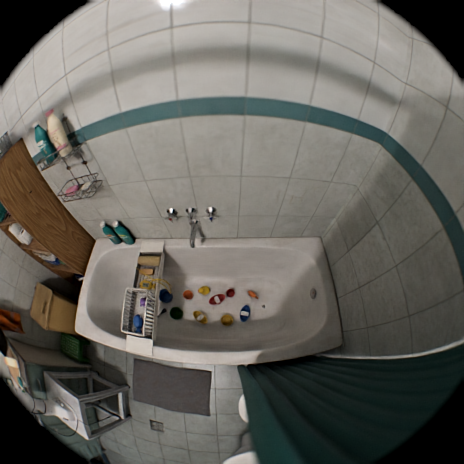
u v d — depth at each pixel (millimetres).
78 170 530
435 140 188
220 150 556
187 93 374
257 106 420
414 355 220
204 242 1015
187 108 416
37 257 772
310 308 937
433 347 154
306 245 1015
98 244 976
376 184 531
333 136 485
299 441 94
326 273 906
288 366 634
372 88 287
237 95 391
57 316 704
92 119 366
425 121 198
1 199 202
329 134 480
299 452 67
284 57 277
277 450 78
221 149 553
